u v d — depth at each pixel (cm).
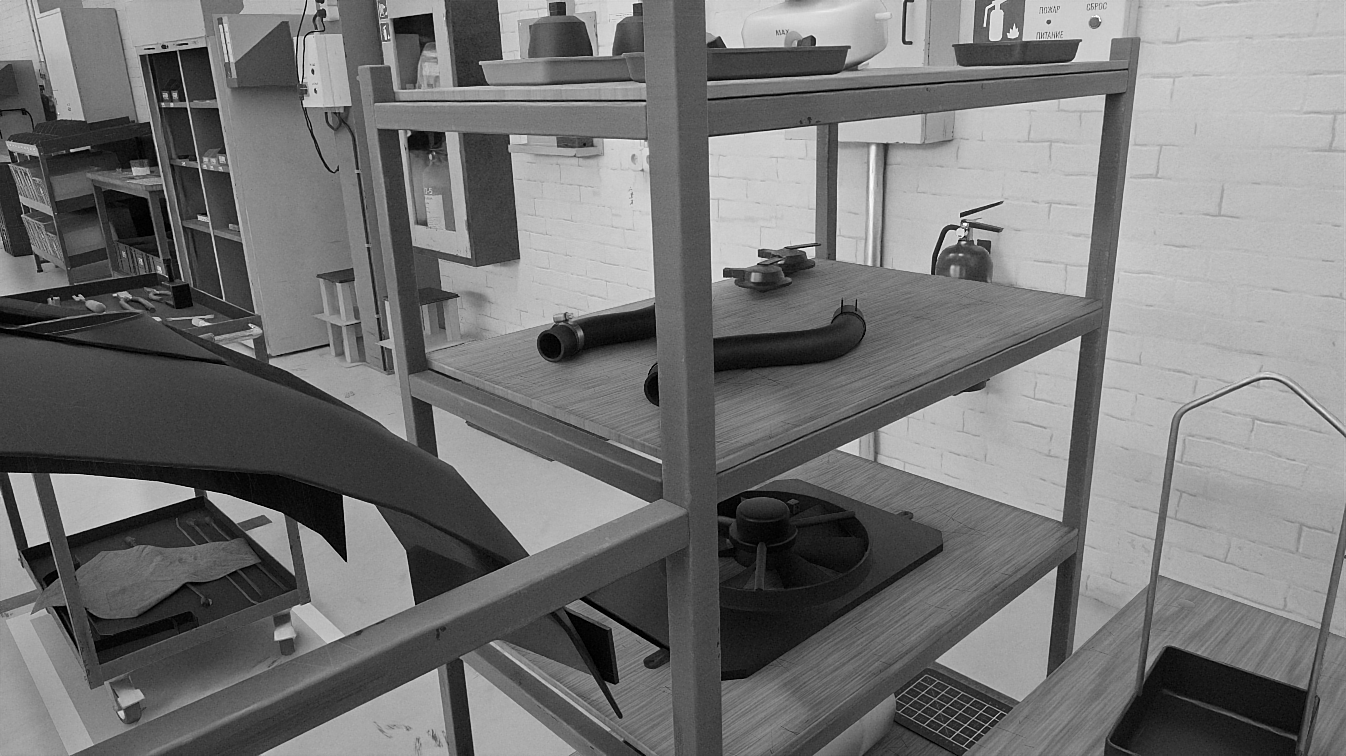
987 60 125.6
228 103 466.0
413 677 54.8
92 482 357.6
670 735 109.1
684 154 60.9
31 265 810.3
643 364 118.8
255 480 82.8
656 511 68.1
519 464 358.7
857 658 121.8
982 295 146.2
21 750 213.5
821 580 132.7
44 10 835.0
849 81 90.4
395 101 116.2
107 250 692.8
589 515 315.4
